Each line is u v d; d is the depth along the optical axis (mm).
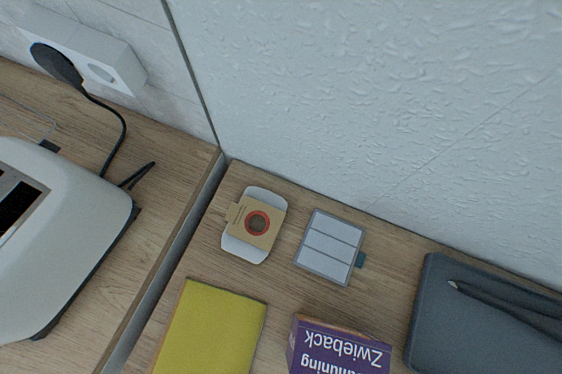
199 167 627
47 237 416
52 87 678
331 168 526
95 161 630
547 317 563
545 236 446
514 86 252
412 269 620
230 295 598
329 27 268
